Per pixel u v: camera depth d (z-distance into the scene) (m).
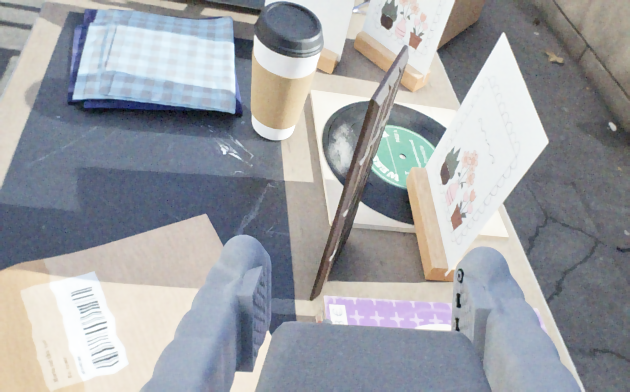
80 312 0.387
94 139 0.511
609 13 2.441
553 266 1.648
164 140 0.531
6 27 1.819
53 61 0.572
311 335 0.084
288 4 0.527
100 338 0.378
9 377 0.346
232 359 0.175
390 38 0.703
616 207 1.917
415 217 0.520
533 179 1.916
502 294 0.197
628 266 1.725
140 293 0.410
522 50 2.570
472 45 2.489
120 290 0.408
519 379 0.145
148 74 0.571
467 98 0.484
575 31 2.638
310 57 0.505
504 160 0.421
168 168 0.507
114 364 0.369
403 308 0.432
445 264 0.479
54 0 0.646
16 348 0.357
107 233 0.444
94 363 0.365
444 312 0.438
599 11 2.502
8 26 1.825
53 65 0.567
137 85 0.554
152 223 0.461
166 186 0.492
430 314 0.434
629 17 2.325
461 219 0.469
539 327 0.173
